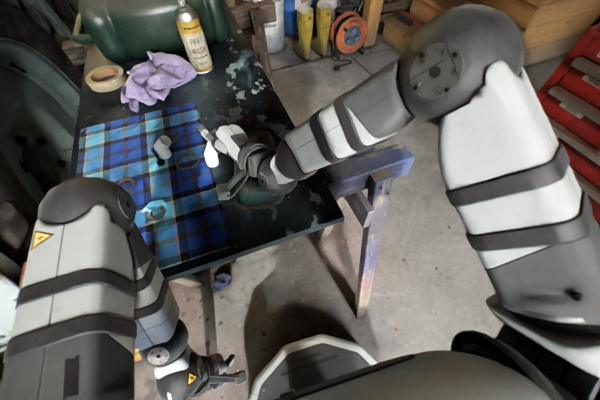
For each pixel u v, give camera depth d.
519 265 0.214
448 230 1.427
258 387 0.862
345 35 2.273
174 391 0.402
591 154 0.941
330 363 0.893
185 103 0.766
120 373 0.240
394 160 0.654
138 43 0.826
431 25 0.207
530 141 0.186
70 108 1.165
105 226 0.285
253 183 0.537
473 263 1.322
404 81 0.226
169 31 0.828
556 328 0.208
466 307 1.209
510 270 0.219
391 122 0.256
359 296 1.044
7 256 0.547
